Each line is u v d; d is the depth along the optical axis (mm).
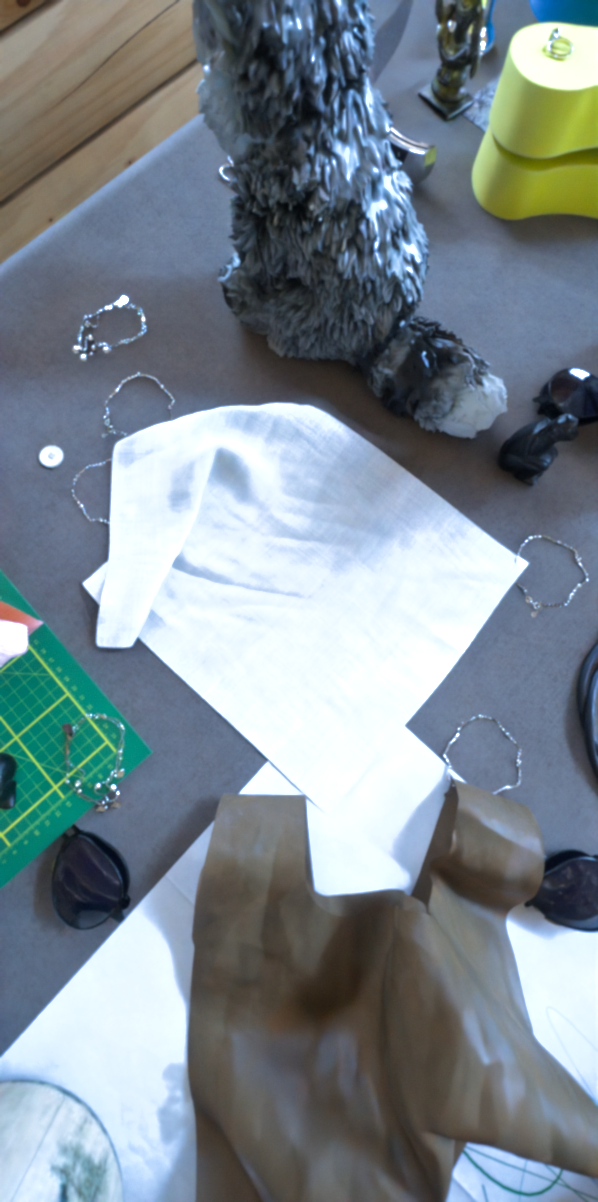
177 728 314
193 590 331
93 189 959
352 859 300
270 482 343
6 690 313
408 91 422
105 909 275
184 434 346
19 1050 277
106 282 378
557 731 318
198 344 369
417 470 353
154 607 328
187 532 333
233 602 329
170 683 319
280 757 310
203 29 225
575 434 292
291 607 330
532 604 335
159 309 375
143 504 339
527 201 382
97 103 858
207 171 399
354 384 365
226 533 339
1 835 296
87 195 958
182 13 853
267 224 279
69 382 361
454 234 394
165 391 359
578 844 305
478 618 331
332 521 342
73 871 278
